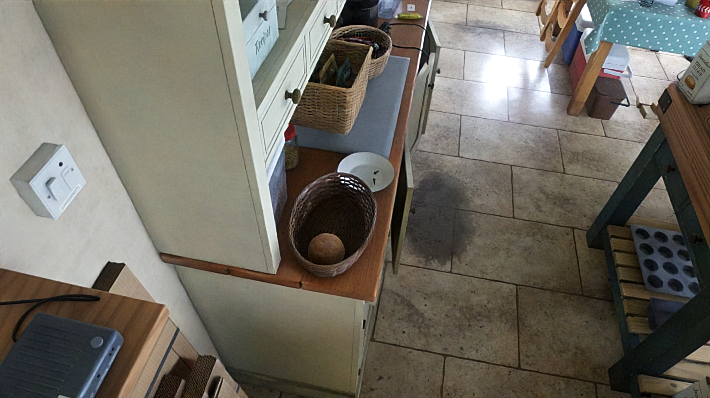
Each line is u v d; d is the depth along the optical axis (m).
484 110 2.970
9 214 0.645
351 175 1.174
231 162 0.792
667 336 1.478
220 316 1.352
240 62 0.652
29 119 0.653
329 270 1.002
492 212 2.389
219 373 1.108
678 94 1.604
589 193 2.502
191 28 0.605
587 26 3.139
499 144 2.750
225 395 1.085
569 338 1.928
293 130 1.206
